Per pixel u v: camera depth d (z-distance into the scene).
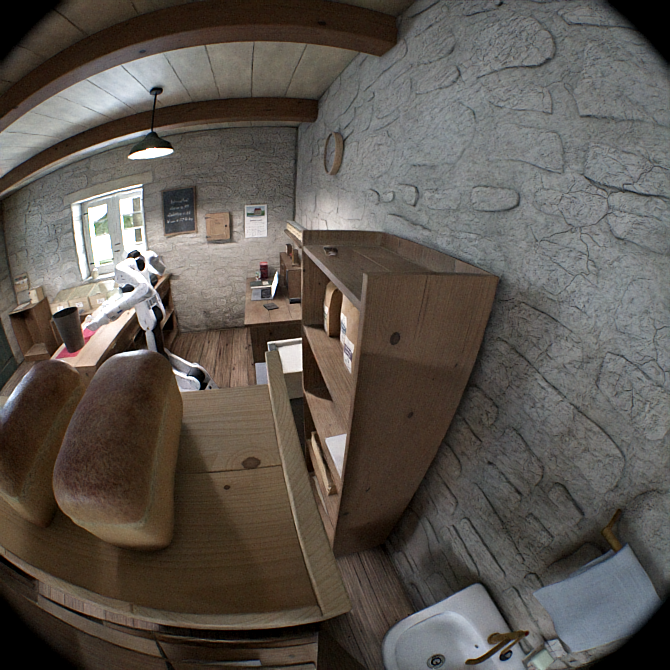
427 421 0.703
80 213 2.366
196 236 2.989
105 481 0.126
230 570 0.169
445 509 0.767
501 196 0.485
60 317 1.295
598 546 0.212
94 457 0.137
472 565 0.577
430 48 0.500
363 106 1.056
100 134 1.274
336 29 0.571
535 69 0.254
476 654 0.276
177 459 0.277
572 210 0.327
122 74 0.674
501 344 0.562
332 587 0.130
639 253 0.213
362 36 0.610
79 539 0.132
